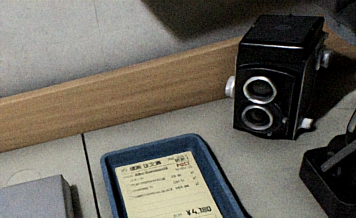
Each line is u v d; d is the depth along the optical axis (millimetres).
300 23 538
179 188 563
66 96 660
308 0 635
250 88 556
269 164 574
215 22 640
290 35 524
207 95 685
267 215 518
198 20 635
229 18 639
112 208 545
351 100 626
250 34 546
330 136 586
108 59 660
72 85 652
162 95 676
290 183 545
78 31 627
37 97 656
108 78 647
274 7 636
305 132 601
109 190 568
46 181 577
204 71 656
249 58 547
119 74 645
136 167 609
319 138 588
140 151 619
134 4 610
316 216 504
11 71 658
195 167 584
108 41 642
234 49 638
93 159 657
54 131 701
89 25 623
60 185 565
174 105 691
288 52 515
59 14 609
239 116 588
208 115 671
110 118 695
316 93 653
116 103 677
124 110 687
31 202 555
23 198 563
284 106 553
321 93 650
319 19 535
